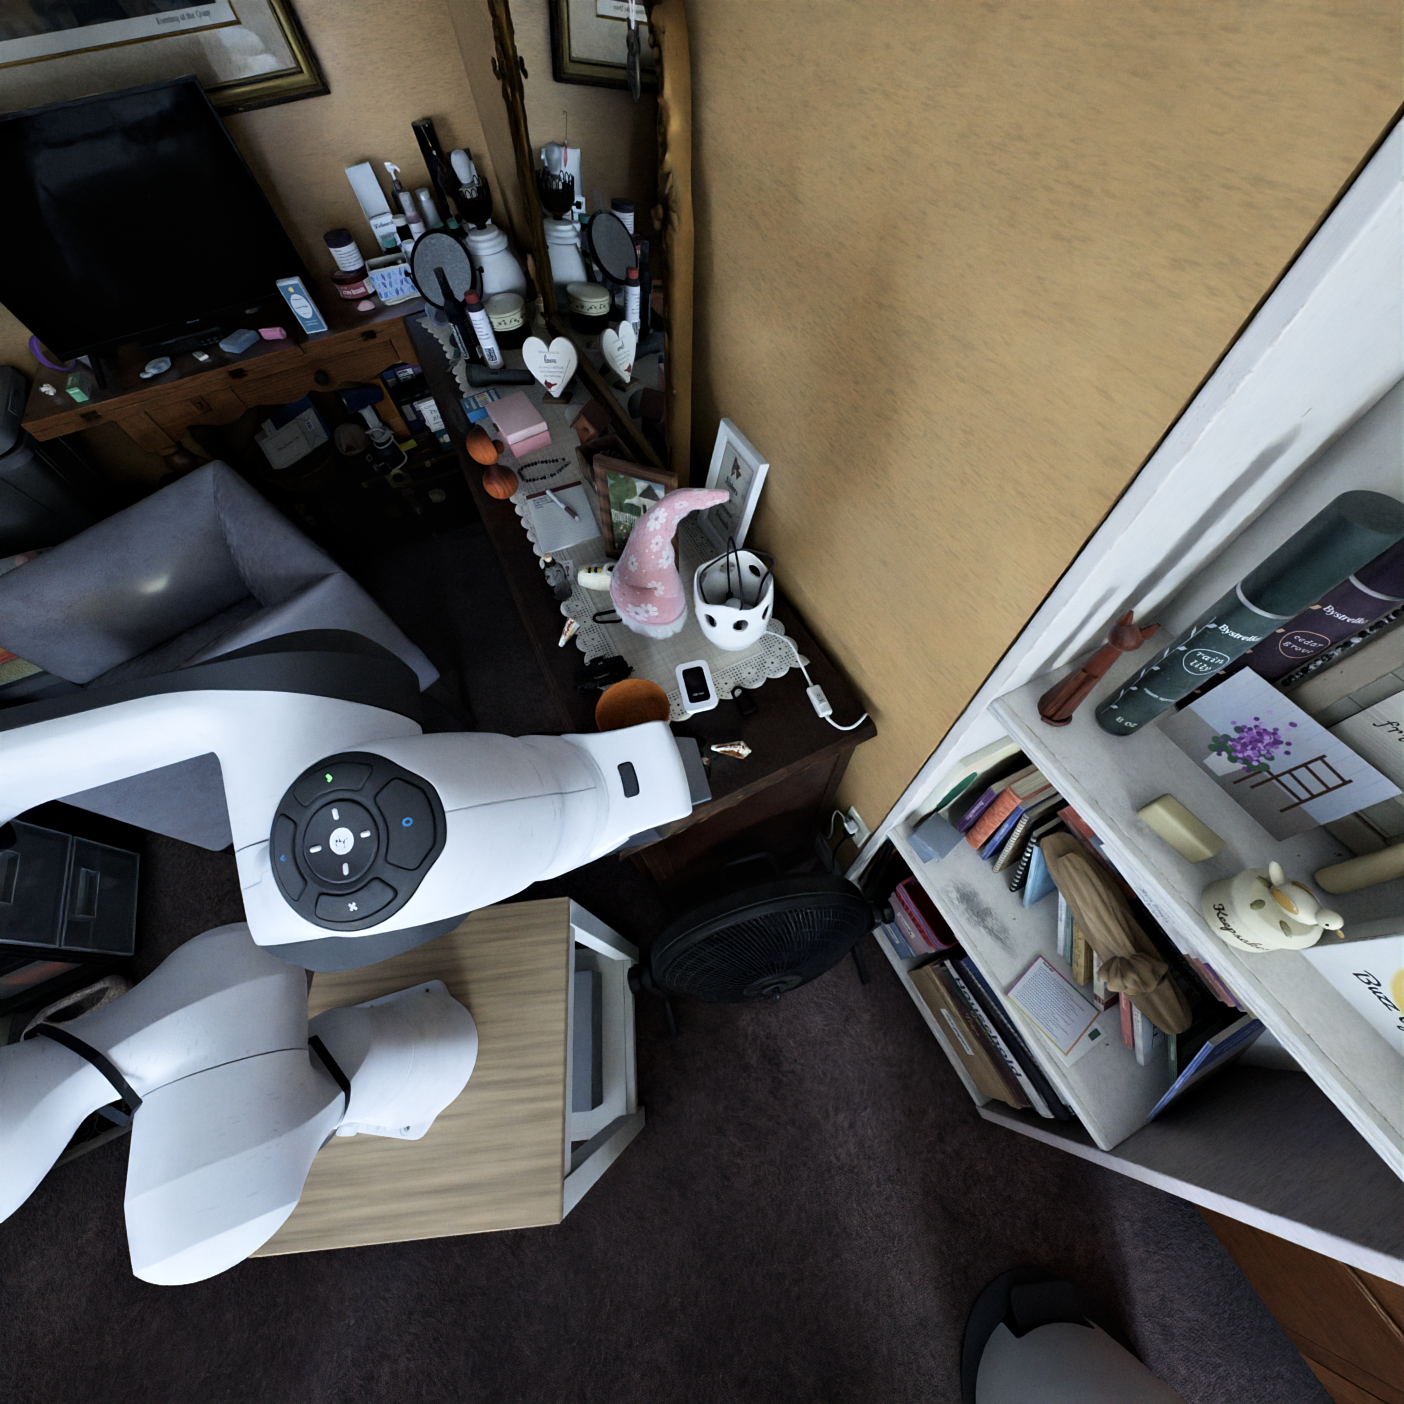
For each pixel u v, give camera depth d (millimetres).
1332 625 456
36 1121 346
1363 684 477
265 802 257
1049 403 426
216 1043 424
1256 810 541
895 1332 1080
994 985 919
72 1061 370
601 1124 1152
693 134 710
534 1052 739
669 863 1018
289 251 1570
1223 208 295
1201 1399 1013
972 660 632
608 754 331
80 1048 375
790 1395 1047
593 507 1166
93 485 1822
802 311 655
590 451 1192
